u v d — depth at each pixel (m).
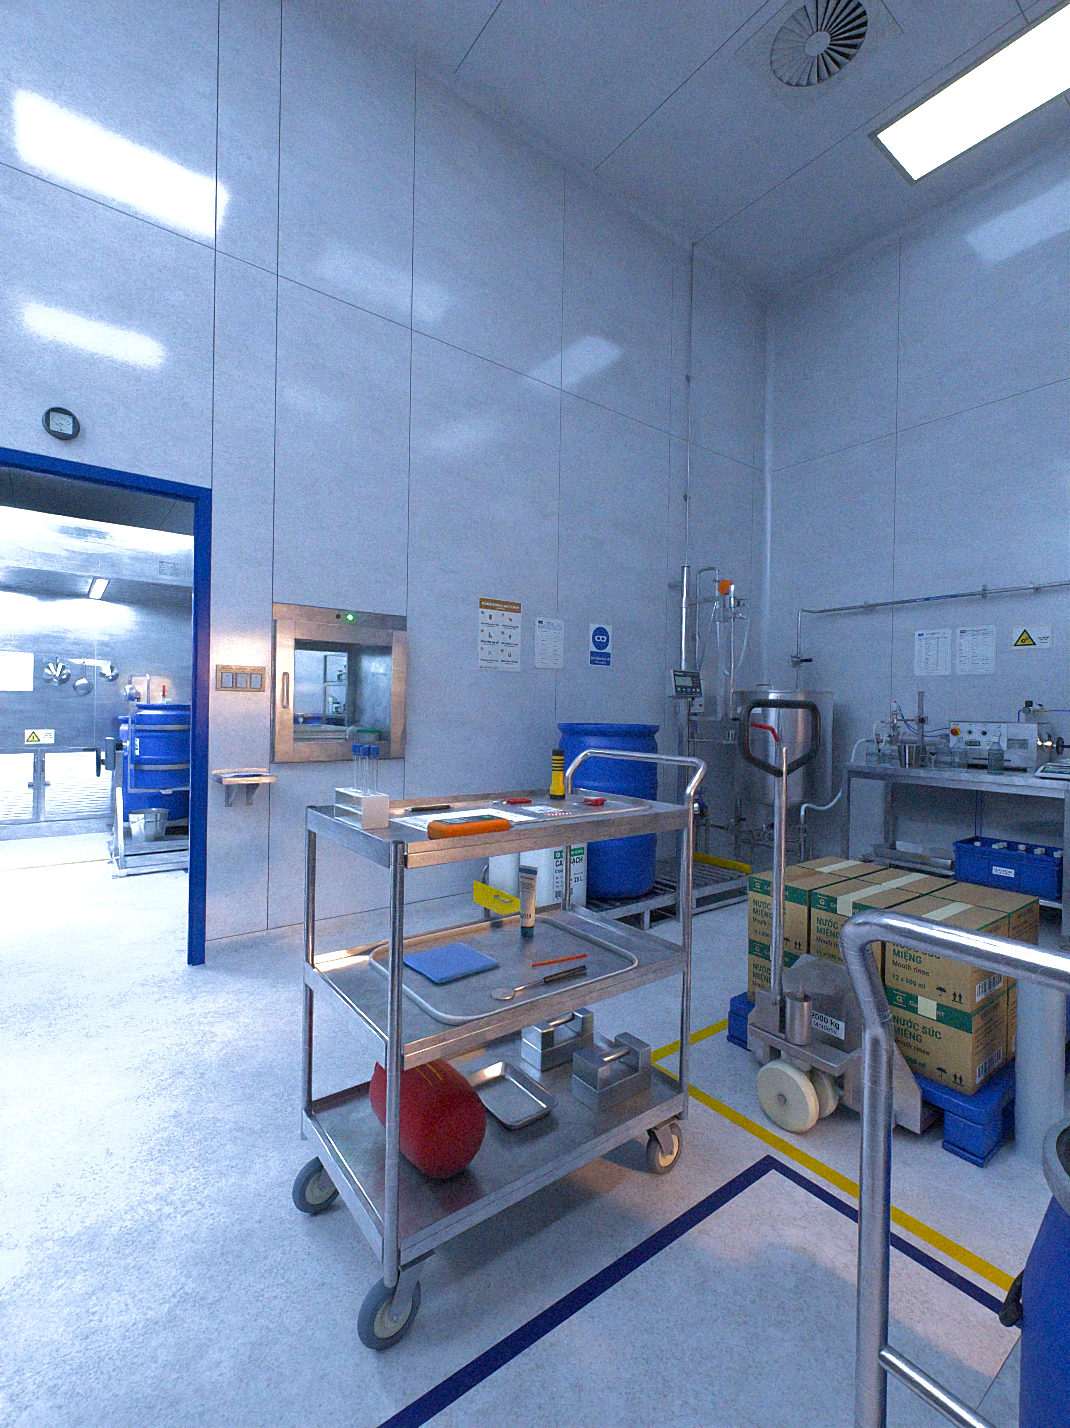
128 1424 1.051
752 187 4.302
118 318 2.684
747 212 4.518
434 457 3.580
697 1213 1.513
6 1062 2.093
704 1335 1.218
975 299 4.264
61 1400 1.085
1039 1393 0.642
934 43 3.360
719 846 5.167
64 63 2.563
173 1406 1.079
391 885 1.135
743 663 5.330
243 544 2.989
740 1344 1.202
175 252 2.806
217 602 2.927
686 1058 1.614
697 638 4.896
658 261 4.645
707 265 4.977
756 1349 1.193
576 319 4.187
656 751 3.602
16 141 2.477
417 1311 1.213
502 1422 1.064
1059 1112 1.670
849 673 4.909
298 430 3.132
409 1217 1.223
